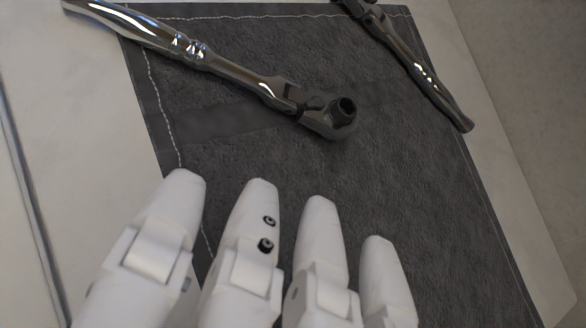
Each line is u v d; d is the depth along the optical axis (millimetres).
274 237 108
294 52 283
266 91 239
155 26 214
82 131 198
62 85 199
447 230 315
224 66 230
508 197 382
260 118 251
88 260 183
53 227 180
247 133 243
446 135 351
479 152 378
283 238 235
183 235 94
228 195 225
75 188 189
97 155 198
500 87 414
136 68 218
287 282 228
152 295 76
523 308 336
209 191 219
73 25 211
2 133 168
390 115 319
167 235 91
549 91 384
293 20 292
